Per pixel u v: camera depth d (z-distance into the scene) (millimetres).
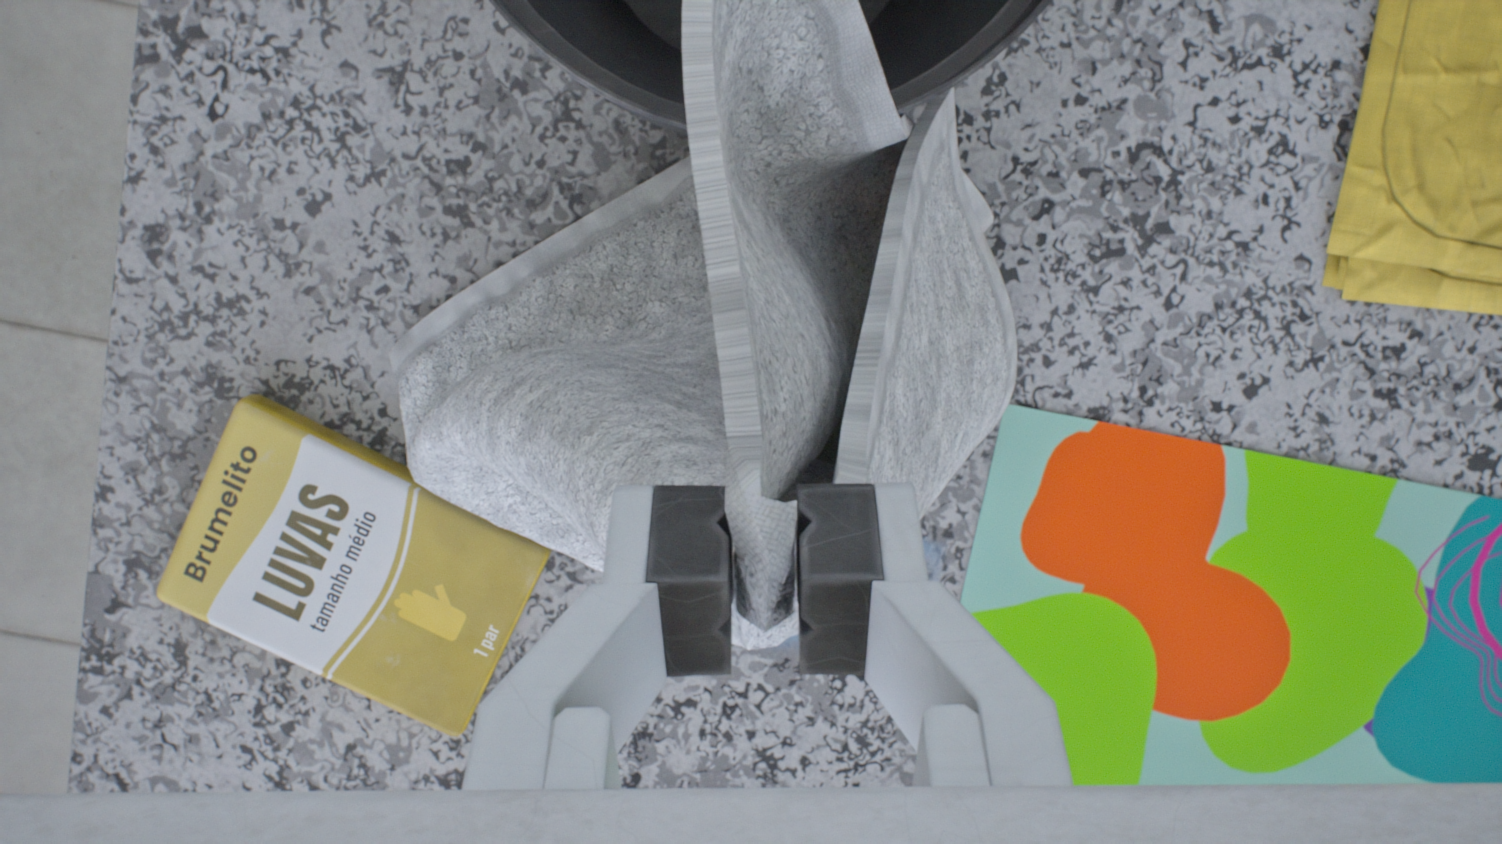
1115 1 400
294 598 414
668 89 275
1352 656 443
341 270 410
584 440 247
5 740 1367
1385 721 448
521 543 413
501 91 400
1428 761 452
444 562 413
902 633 130
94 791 442
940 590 132
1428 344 424
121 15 1227
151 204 404
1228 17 401
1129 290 417
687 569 135
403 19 395
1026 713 118
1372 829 101
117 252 407
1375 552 436
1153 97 406
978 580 434
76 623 1344
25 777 1376
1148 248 415
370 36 396
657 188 403
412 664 419
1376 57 400
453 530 411
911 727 137
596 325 409
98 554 426
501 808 104
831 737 445
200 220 405
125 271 408
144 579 428
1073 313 418
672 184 403
